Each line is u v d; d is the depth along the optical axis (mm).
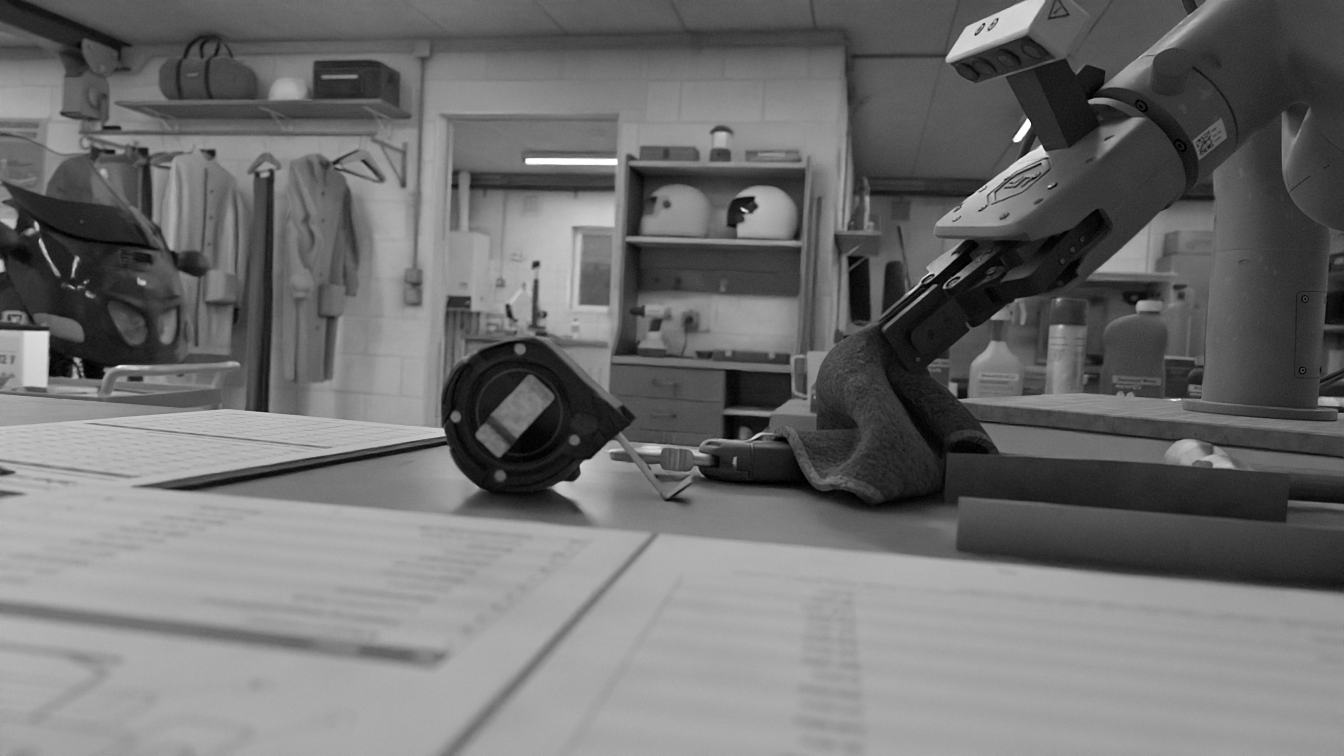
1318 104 476
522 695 156
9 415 616
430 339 4670
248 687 154
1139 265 7415
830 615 211
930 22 4021
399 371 4692
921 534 372
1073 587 248
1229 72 475
